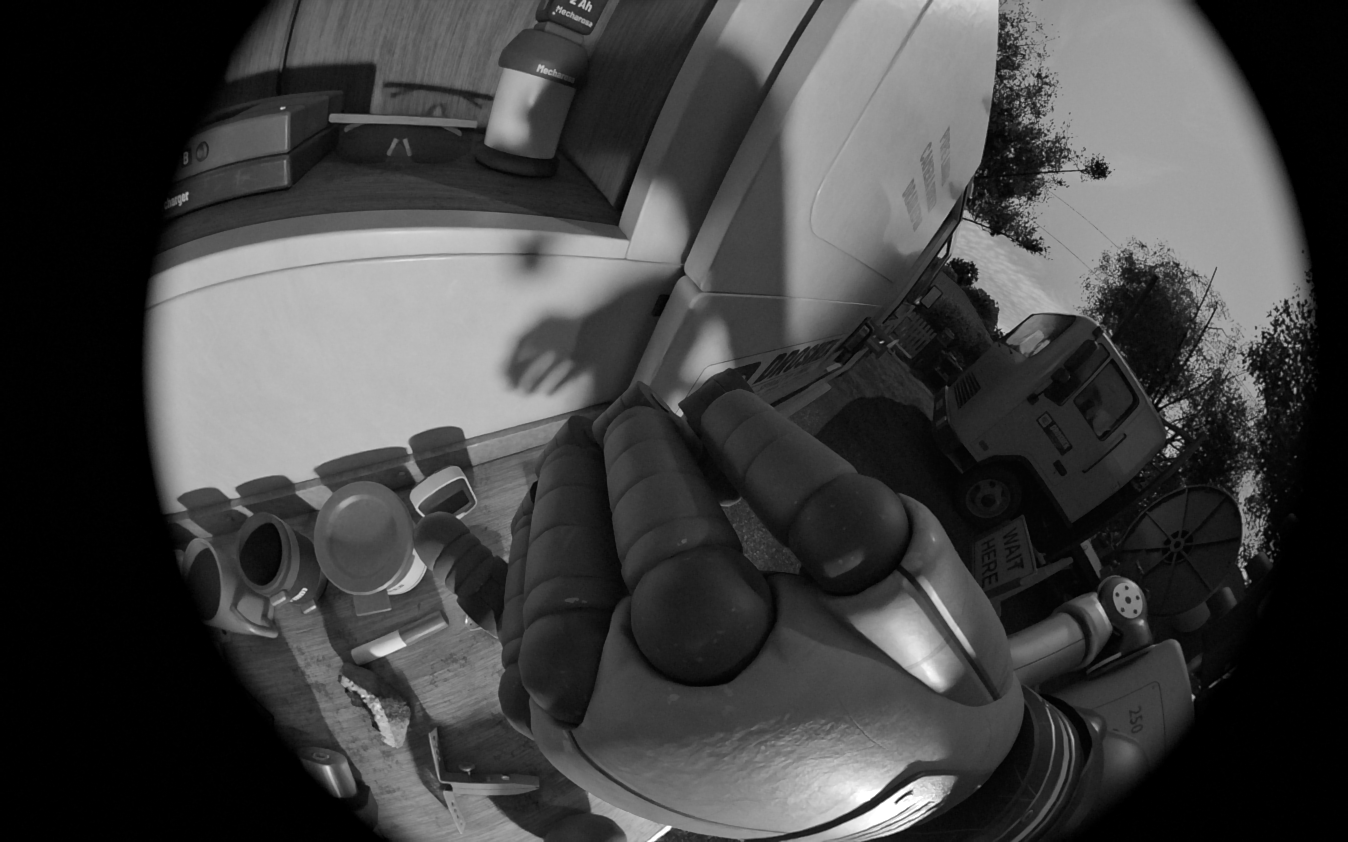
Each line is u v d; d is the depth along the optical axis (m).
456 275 0.154
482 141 0.205
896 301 1.814
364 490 0.138
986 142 5.474
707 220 0.259
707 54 0.157
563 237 0.198
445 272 0.146
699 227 0.287
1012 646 0.171
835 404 2.806
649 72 0.218
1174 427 0.986
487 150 0.198
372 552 0.117
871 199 0.372
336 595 0.086
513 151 0.212
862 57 0.173
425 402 0.195
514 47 0.141
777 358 0.635
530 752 0.101
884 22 0.148
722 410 0.051
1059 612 0.186
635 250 0.255
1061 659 0.122
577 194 0.267
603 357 0.340
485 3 0.140
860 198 0.350
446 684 0.109
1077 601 0.170
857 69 0.182
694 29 0.174
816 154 0.241
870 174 0.321
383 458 0.183
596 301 0.269
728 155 0.241
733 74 0.179
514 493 0.296
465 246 0.147
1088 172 3.291
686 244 0.292
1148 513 1.675
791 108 0.185
